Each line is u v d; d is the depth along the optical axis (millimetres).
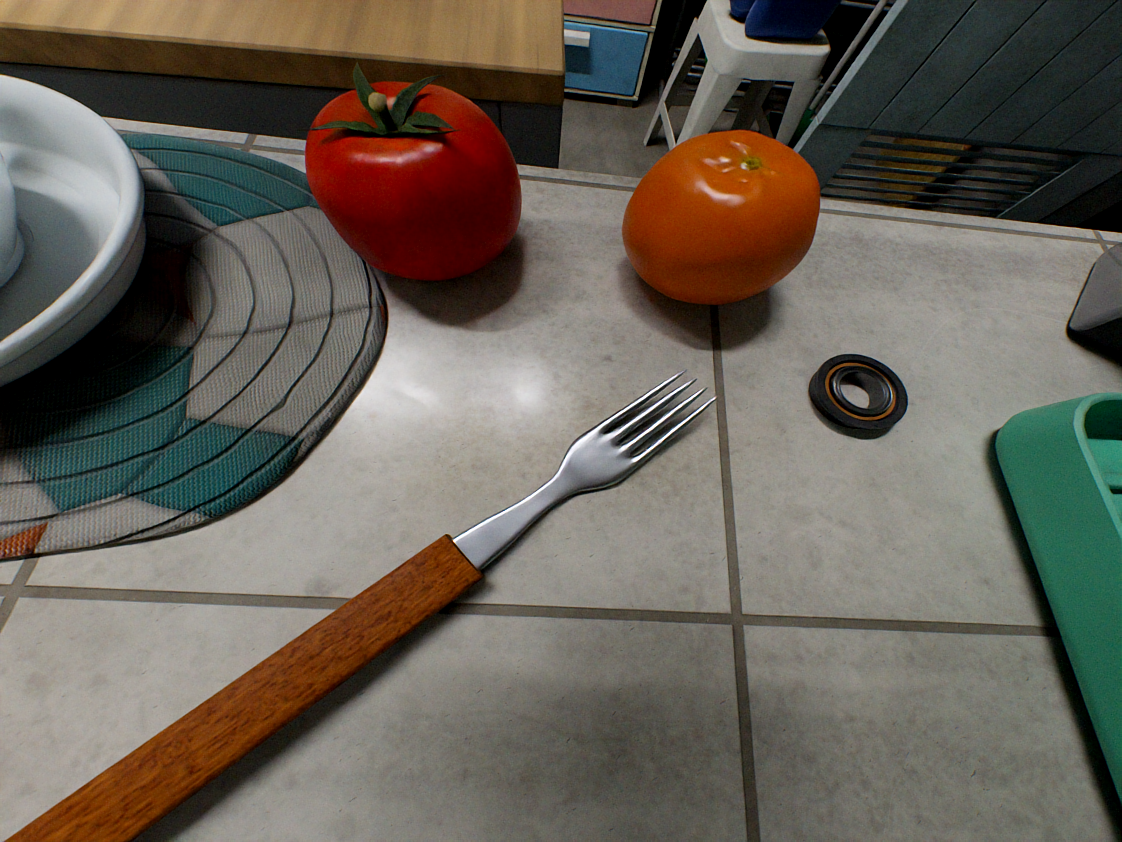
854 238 180
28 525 109
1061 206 1003
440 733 103
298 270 145
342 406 130
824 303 165
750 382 149
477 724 105
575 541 123
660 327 154
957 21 647
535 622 114
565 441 134
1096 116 787
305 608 110
